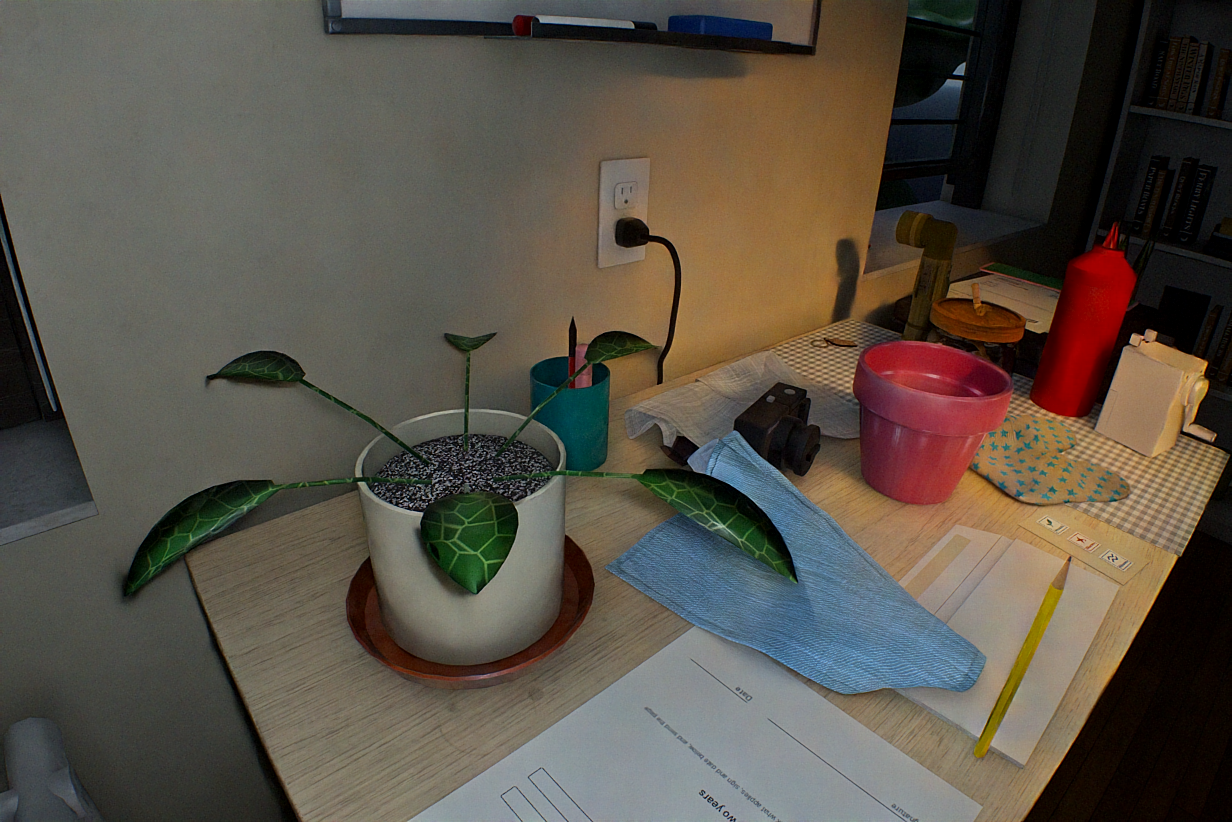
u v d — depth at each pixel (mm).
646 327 862
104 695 576
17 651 513
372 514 428
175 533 354
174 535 353
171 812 664
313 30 501
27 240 430
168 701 621
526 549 439
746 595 538
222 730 672
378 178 579
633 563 569
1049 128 1617
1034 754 410
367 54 534
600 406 671
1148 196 1793
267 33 482
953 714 436
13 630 506
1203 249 1680
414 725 425
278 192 531
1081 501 662
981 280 1231
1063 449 756
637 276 820
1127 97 1700
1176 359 725
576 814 376
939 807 379
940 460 620
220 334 541
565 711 439
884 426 632
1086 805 1112
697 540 590
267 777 732
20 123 402
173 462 552
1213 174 1704
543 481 471
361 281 603
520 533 430
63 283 454
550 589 478
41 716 542
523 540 434
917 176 1535
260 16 474
